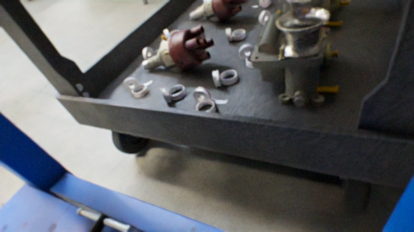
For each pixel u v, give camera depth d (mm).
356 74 410
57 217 334
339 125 345
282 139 305
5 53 1843
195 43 481
